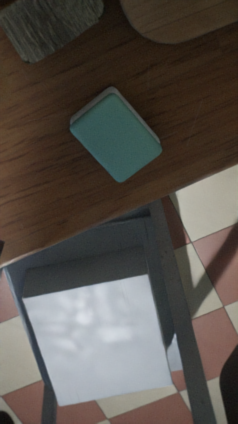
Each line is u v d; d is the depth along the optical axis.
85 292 1.107
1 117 0.275
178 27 0.243
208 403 0.711
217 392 1.578
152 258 1.202
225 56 0.268
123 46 0.263
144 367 1.197
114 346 1.168
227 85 0.274
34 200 0.294
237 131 0.284
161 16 0.241
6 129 0.277
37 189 0.292
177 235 1.355
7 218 0.298
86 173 0.289
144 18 0.241
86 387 1.212
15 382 1.524
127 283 1.104
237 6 0.241
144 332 1.157
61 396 1.219
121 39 0.262
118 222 1.163
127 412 1.593
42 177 0.289
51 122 0.277
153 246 1.189
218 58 0.268
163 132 0.282
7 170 0.287
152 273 1.218
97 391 1.219
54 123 0.277
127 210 0.300
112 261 1.157
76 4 0.240
